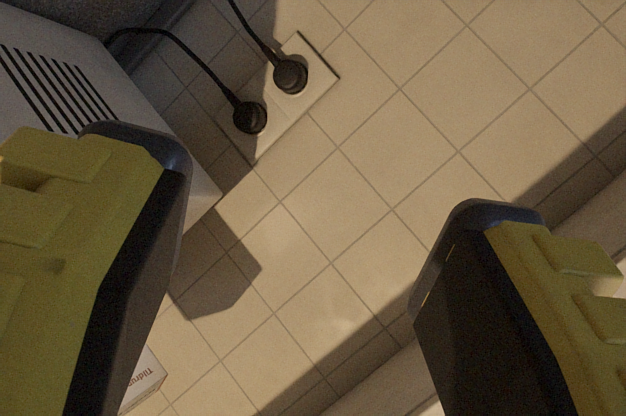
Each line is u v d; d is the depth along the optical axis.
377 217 0.673
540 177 0.617
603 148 0.597
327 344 0.696
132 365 0.062
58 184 0.057
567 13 0.605
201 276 0.748
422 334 0.079
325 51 0.690
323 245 0.695
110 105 0.575
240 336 0.732
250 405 0.729
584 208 0.572
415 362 0.510
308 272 0.702
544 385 0.054
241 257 0.730
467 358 0.068
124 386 0.060
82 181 0.058
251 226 0.724
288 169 0.707
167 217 0.060
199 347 0.751
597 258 0.071
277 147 0.711
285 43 0.696
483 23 0.633
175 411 0.764
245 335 0.730
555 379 0.055
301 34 0.699
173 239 0.069
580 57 0.602
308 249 0.701
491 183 0.633
